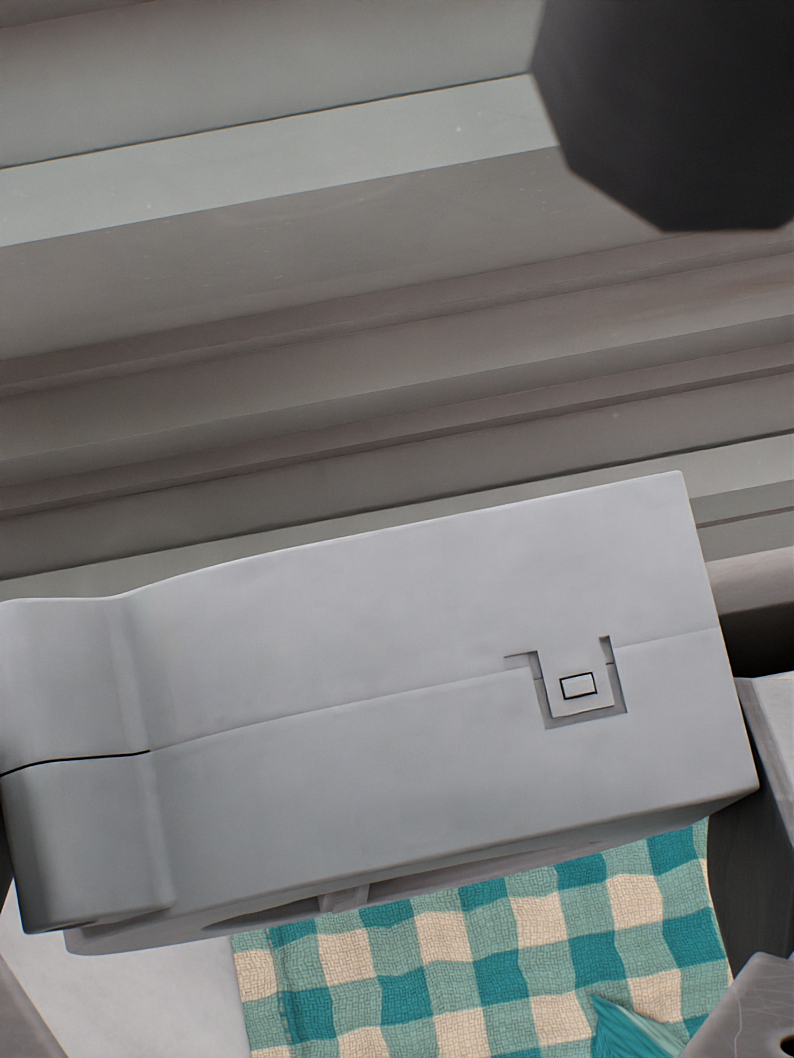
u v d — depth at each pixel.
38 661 0.173
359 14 0.318
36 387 0.350
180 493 0.367
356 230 0.322
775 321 0.354
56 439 0.349
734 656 0.563
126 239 0.309
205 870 0.174
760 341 0.363
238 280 0.332
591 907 0.434
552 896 0.435
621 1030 0.423
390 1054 0.428
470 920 0.434
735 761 0.174
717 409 0.369
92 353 0.347
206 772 0.175
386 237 0.327
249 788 0.173
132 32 0.318
